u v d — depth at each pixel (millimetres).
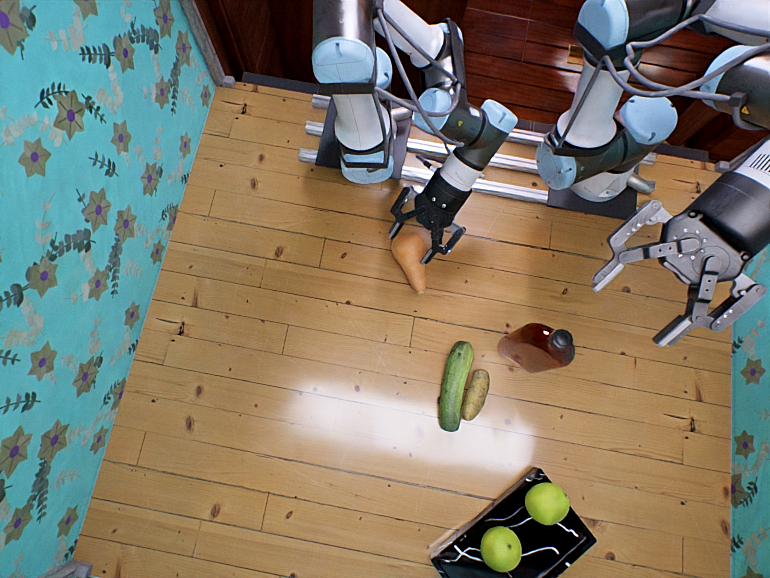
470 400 865
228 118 1043
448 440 889
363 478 871
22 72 546
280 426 891
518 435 893
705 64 2040
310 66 1825
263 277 959
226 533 846
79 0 612
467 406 863
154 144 852
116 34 695
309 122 1020
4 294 578
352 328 937
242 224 985
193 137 997
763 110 465
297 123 1042
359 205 999
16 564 690
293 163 1019
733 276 464
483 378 881
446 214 854
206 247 972
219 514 853
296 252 972
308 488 866
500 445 889
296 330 934
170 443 881
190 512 854
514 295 958
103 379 827
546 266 973
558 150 775
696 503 870
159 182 893
